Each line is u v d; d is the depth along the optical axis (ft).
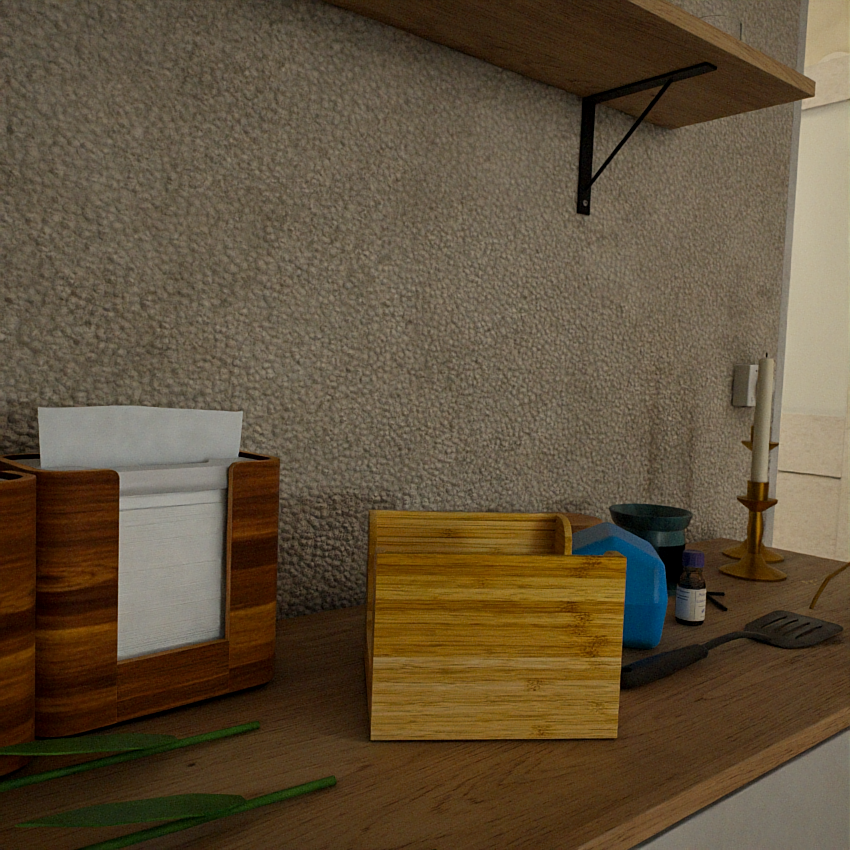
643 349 4.096
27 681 1.713
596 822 1.616
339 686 2.255
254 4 2.642
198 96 2.547
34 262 2.285
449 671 1.927
